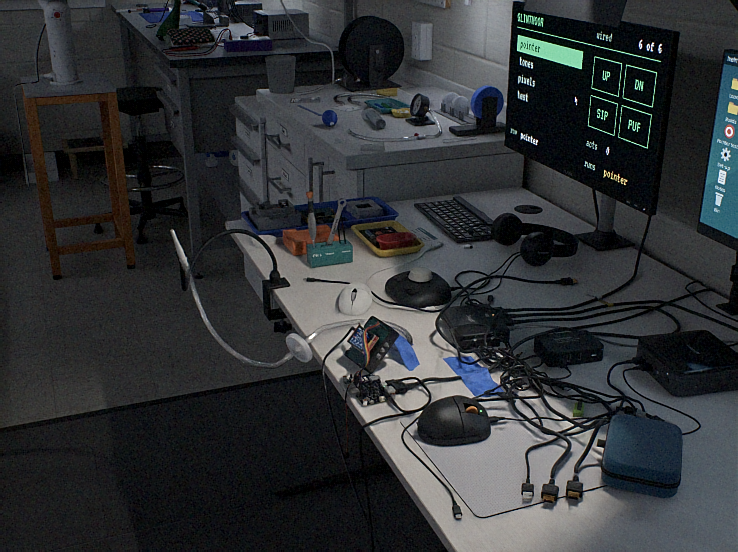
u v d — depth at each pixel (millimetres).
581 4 1171
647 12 1920
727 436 1280
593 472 1195
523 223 1998
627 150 1650
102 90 3506
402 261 1900
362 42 2952
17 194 4780
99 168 5245
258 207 2074
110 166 3968
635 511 1123
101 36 5089
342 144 2335
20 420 2707
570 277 1818
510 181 2431
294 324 1637
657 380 1416
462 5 2700
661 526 1097
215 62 3383
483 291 1753
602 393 1339
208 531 2229
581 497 1149
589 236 2018
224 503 2331
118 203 4040
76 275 3750
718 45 1734
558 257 1920
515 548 1059
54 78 3579
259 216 2061
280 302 1717
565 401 1368
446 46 2846
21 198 4716
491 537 1077
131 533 2223
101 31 5080
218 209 4550
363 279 1809
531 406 1341
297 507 2315
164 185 4089
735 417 1327
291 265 1879
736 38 1689
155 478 2433
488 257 1920
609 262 1893
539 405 1357
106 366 3017
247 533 2221
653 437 1206
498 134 2432
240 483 2411
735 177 1405
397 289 1712
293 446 2573
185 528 2240
